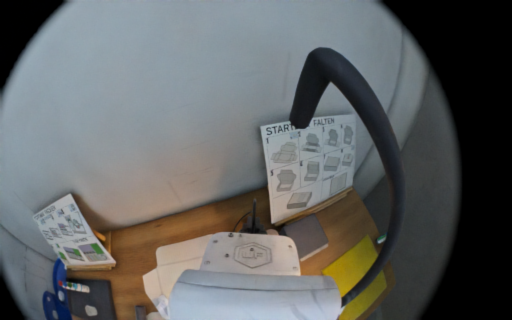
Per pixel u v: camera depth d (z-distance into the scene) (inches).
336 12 4.82
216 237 6.96
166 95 10.41
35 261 17.97
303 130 15.23
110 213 18.81
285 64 10.35
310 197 19.14
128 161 13.81
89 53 5.01
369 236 15.90
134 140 12.39
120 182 15.40
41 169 8.83
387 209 23.16
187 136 14.01
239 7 5.84
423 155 9.90
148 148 13.58
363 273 12.98
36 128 5.82
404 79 8.55
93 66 6.01
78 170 11.85
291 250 5.84
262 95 12.60
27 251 15.49
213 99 11.89
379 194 25.84
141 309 13.28
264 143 15.02
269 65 10.31
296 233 16.13
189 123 13.04
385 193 23.62
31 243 16.68
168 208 21.80
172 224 21.66
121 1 2.88
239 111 13.44
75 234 14.41
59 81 4.92
